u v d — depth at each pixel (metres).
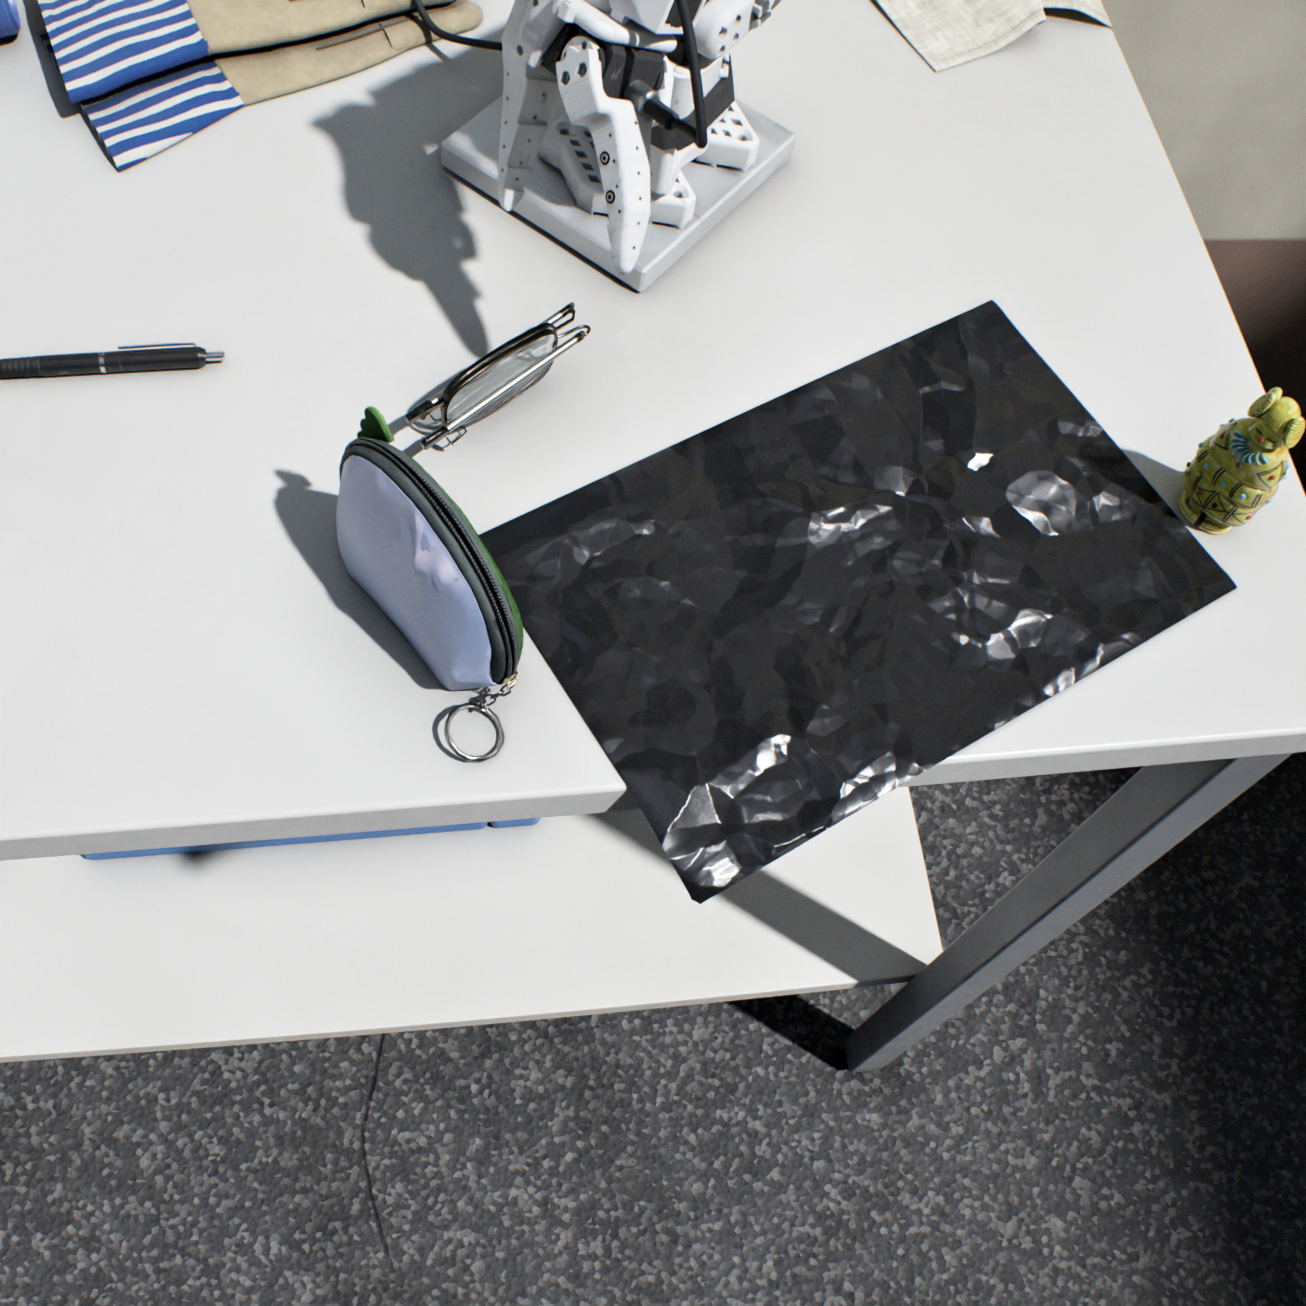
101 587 0.619
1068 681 0.614
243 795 0.583
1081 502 0.653
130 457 0.647
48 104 0.738
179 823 0.578
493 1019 1.171
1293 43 1.066
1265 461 0.595
